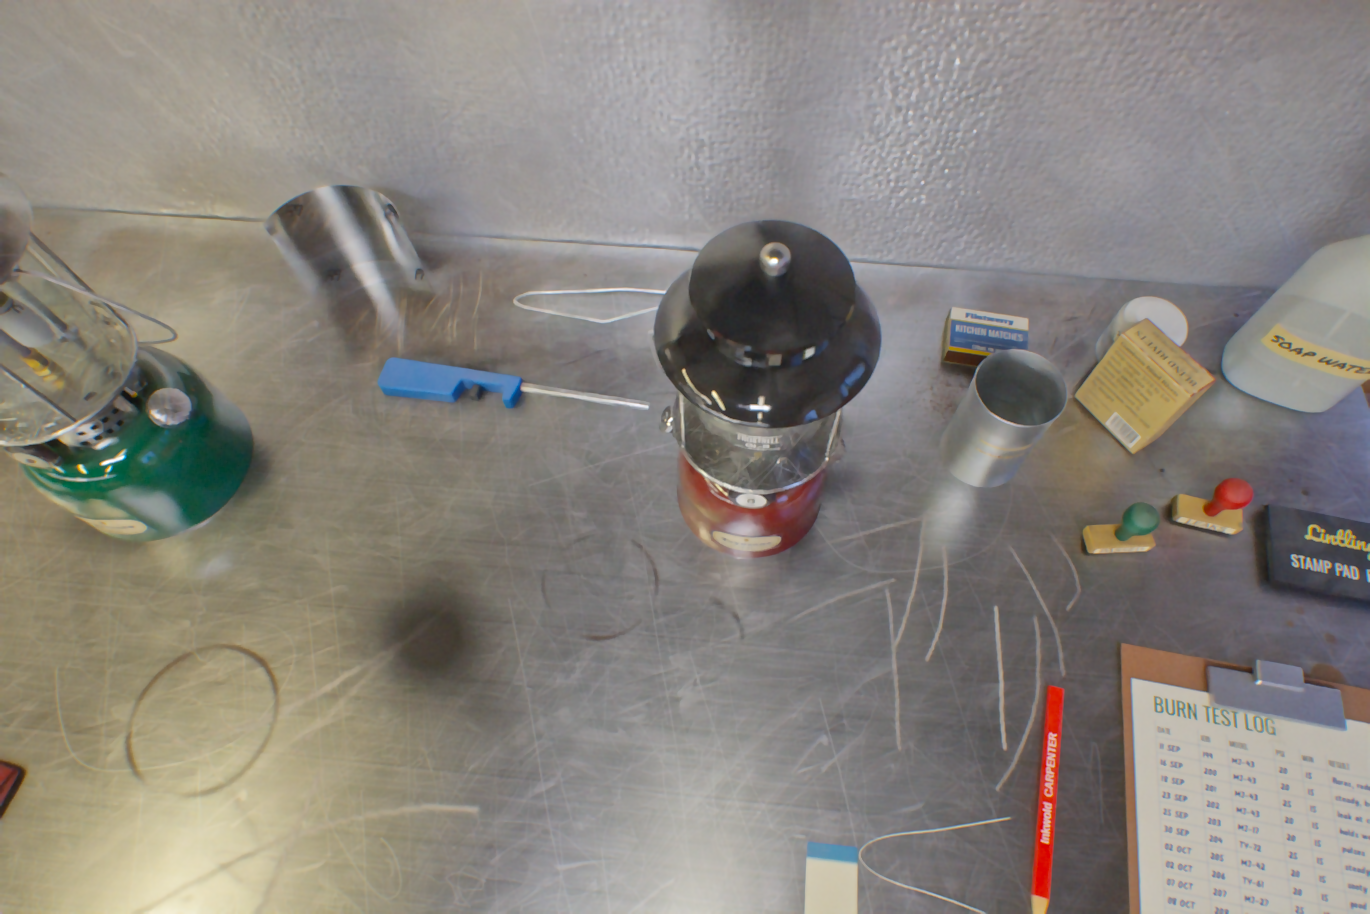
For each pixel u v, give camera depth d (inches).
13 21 27.46
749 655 26.33
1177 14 23.52
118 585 27.62
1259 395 30.35
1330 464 29.29
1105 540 27.36
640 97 27.76
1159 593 27.15
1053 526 28.29
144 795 24.56
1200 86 25.45
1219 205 29.50
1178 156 27.81
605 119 28.71
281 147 31.32
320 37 26.88
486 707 25.66
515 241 34.47
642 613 27.00
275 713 25.63
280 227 30.34
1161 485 28.97
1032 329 32.14
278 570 27.81
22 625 27.01
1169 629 26.60
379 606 27.20
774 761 24.84
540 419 30.46
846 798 24.34
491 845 23.85
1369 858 23.27
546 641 26.60
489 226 34.12
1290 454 29.49
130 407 25.41
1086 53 24.84
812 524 28.21
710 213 32.25
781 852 23.69
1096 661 26.14
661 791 24.48
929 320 32.38
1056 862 23.51
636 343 32.00
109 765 24.96
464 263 33.94
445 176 31.84
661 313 20.54
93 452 25.14
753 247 18.89
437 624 26.87
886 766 24.74
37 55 28.59
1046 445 29.75
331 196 30.77
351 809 24.33
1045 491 28.91
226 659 26.43
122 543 28.32
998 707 25.51
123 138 31.68
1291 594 27.10
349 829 24.08
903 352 31.69
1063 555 27.80
